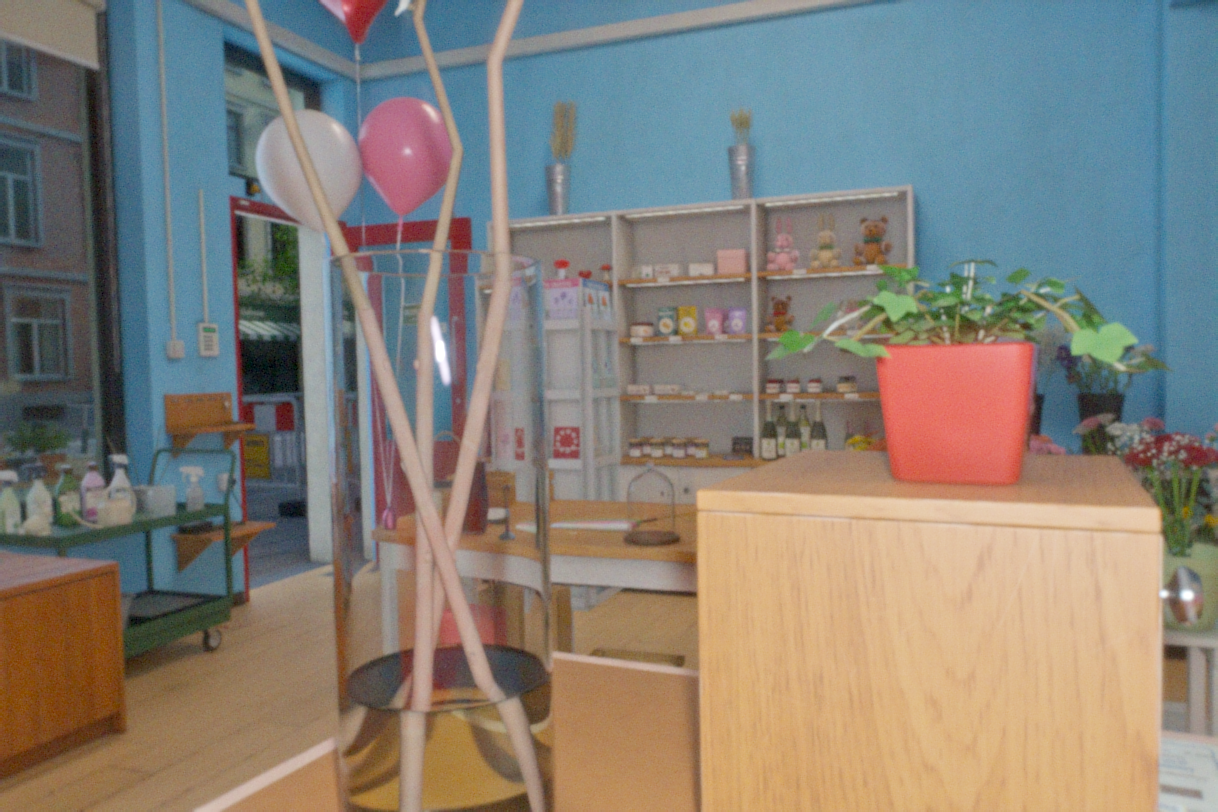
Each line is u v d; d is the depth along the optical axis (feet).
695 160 16.738
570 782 2.351
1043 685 1.469
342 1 8.113
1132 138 14.255
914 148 15.394
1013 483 1.663
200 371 15.232
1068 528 1.447
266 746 9.884
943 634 1.530
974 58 14.997
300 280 19.511
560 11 17.529
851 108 15.722
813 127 15.963
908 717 1.562
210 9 15.282
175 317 14.749
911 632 1.552
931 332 1.737
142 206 14.182
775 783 1.669
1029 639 1.474
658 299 17.088
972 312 1.620
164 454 14.536
